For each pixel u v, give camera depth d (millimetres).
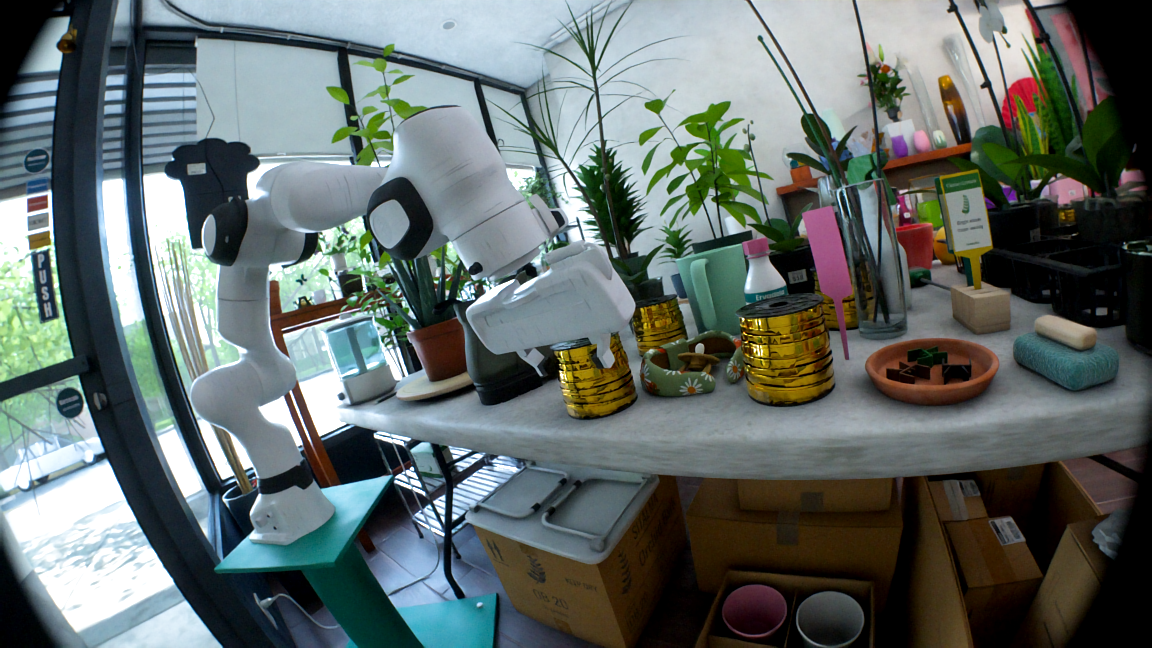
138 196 988
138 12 752
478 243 325
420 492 1196
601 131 935
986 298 243
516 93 3257
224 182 1275
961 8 987
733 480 838
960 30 1050
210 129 1257
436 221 337
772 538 652
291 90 1601
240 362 587
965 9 974
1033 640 164
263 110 1478
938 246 545
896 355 280
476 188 311
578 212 3365
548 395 545
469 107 2738
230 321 529
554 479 920
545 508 796
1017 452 139
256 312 565
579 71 2594
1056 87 558
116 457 449
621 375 411
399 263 718
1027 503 353
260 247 486
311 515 612
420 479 1158
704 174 776
